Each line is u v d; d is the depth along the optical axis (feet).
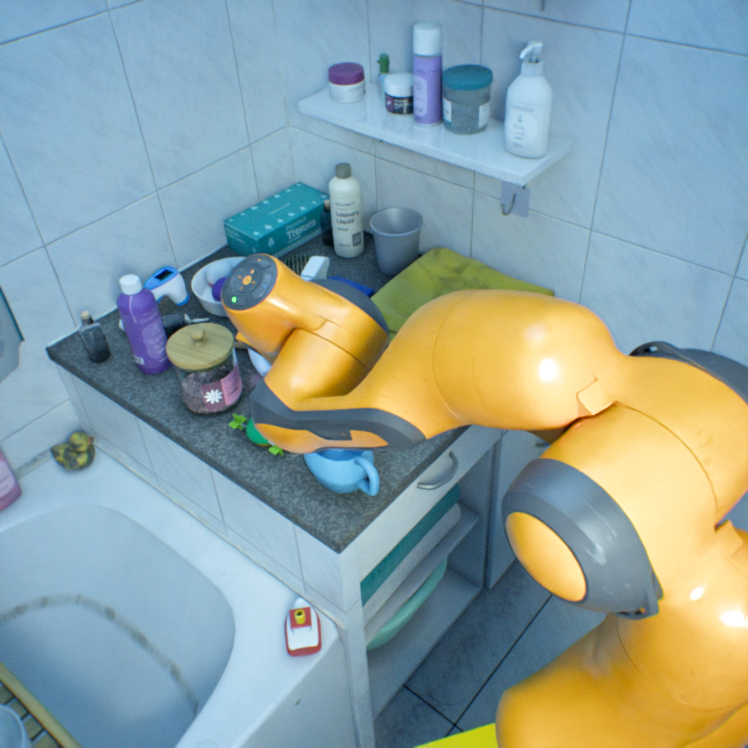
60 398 5.393
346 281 5.479
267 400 2.660
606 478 1.664
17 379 5.084
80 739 5.317
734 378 1.829
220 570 4.760
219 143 5.553
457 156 4.445
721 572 1.770
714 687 1.856
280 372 2.700
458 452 4.821
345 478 3.976
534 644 6.344
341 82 4.923
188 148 5.368
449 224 5.454
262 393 2.688
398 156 5.426
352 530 3.960
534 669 6.194
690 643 1.798
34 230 4.763
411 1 4.719
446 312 2.058
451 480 4.914
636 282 4.739
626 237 4.620
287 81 5.741
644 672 1.971
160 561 4.997
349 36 5.155
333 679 4.663
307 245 5.908
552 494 1.659
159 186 5.309
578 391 1.814
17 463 5.350
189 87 5.189
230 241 5.834
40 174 4.655
